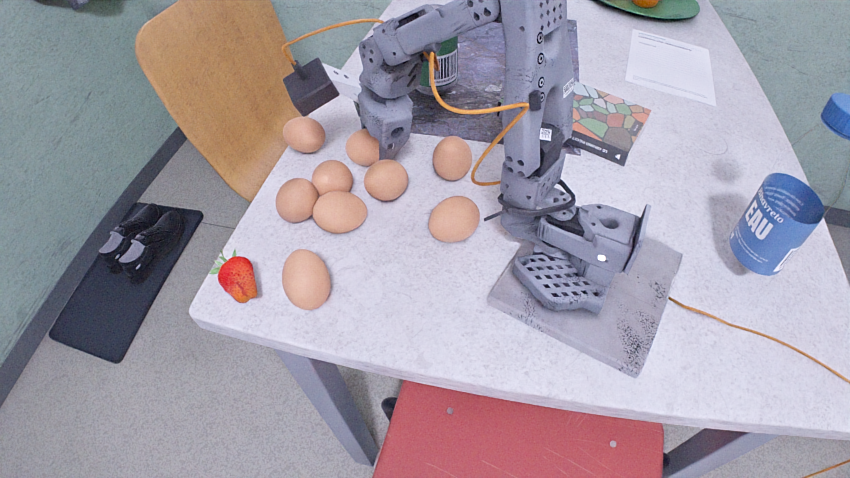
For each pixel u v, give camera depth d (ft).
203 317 1.370
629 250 1.141
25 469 3.122
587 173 1.721
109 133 4.619
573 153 1.791
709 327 1.275
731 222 1.539
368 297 1.403
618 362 1.182
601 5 2.778
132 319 4.145
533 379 1.213
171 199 5.242
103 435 3.383
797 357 1.179
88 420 3.463
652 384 1.178
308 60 4.850
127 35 4.530
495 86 2.115
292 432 3.465
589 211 1.205
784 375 1.148
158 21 2.345
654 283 1.333
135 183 5.170
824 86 3.484
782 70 3.533
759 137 1.866
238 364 3.854
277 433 3.459
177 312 4.209
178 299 4.307
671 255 1.397
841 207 4.401
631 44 2.401
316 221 1.502
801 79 3.524
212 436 3.430
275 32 3.300
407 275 1.450
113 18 4.258
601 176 1.708
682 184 1.672
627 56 2.319
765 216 1.148
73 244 4.345
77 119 4.121
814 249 1.439
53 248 4.074
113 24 4.283
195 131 2.716
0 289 3.467
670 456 2.086
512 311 1.311
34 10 3.298
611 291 1.323
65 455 3.237
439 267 1.466
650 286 1.327
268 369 3.823
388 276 1.450
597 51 2.349
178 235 4.764
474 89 2.102
